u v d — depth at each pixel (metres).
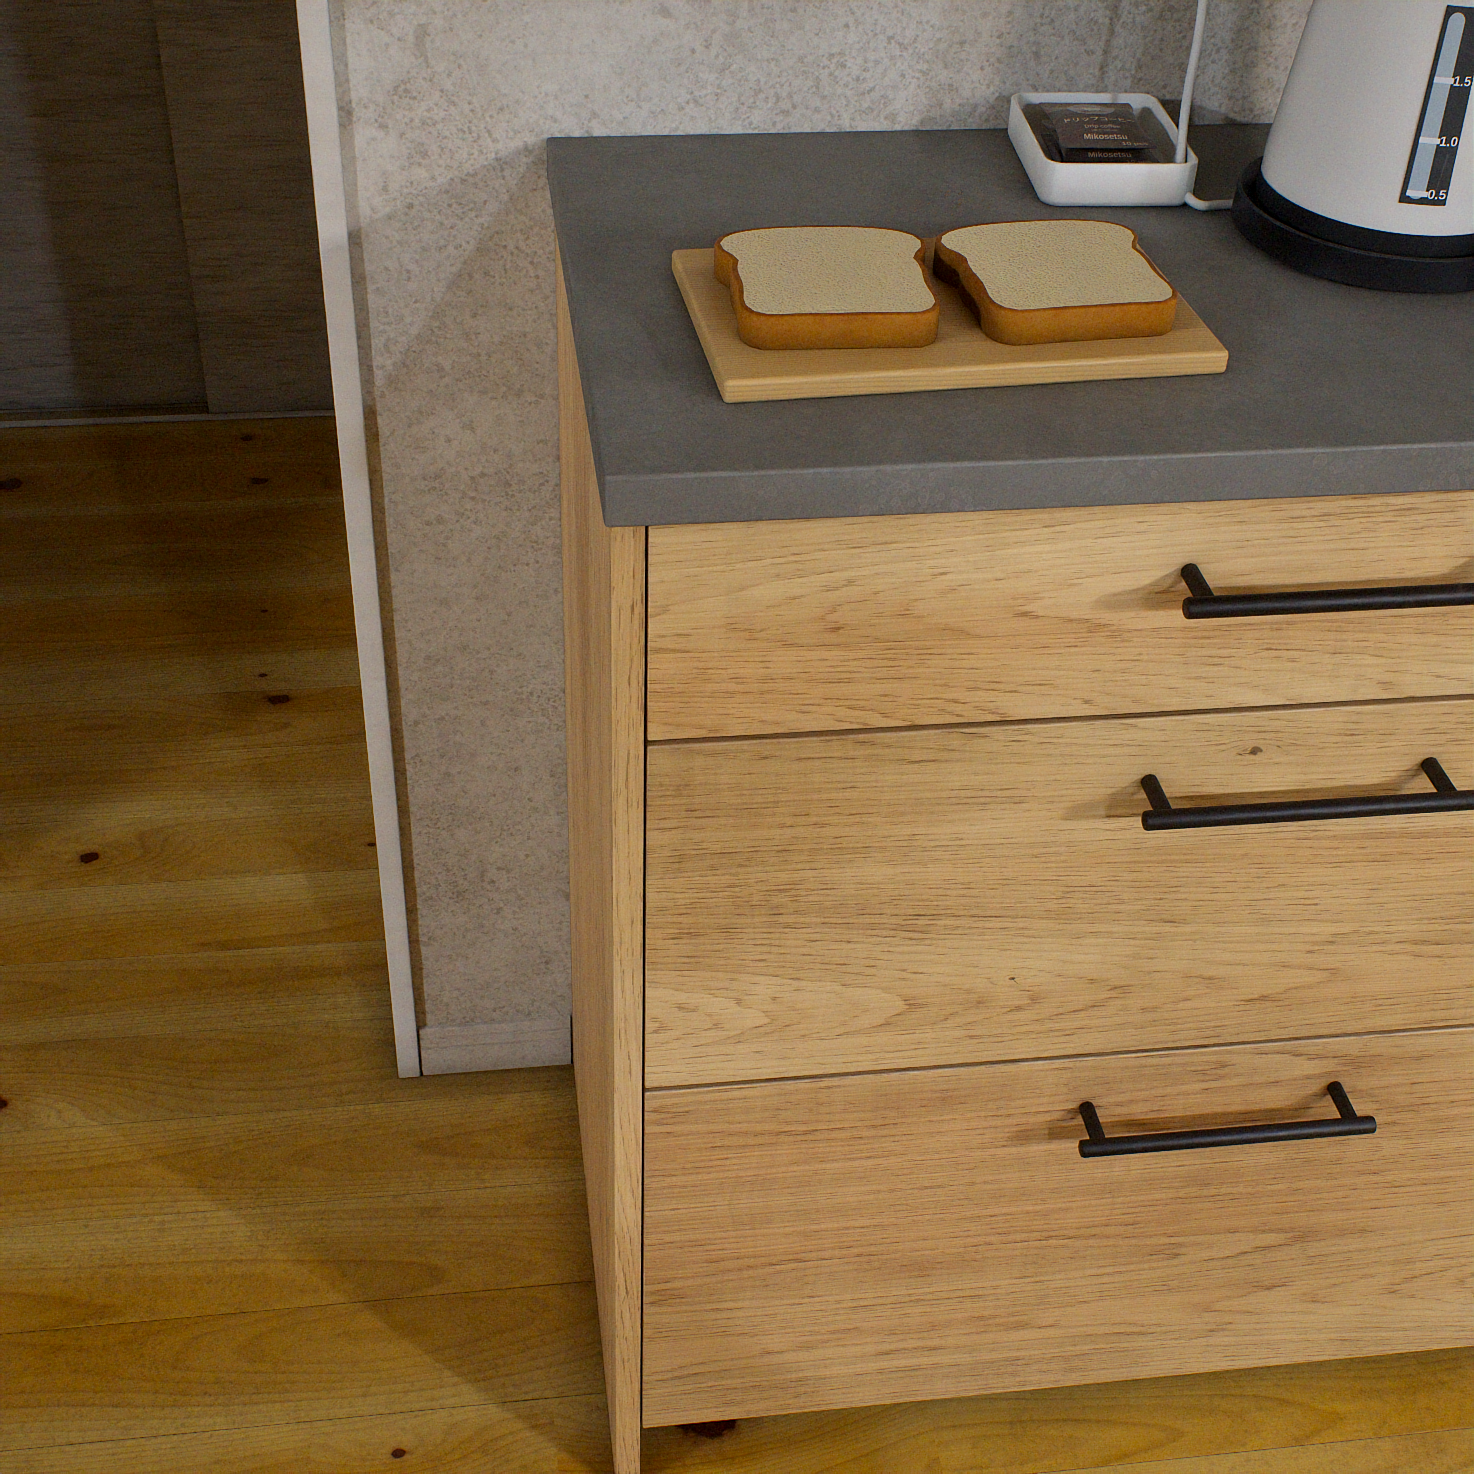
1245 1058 1.351
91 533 2.616
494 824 1.725
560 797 1.717
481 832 1.728
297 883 2.089
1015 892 1.234
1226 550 1.104
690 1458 1.571
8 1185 1.764
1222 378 1.119
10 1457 1.554
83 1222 1.735
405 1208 1.757
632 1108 1.301
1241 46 1.406
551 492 1.542
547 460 1.525
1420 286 1.207
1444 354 1.151
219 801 2.191
